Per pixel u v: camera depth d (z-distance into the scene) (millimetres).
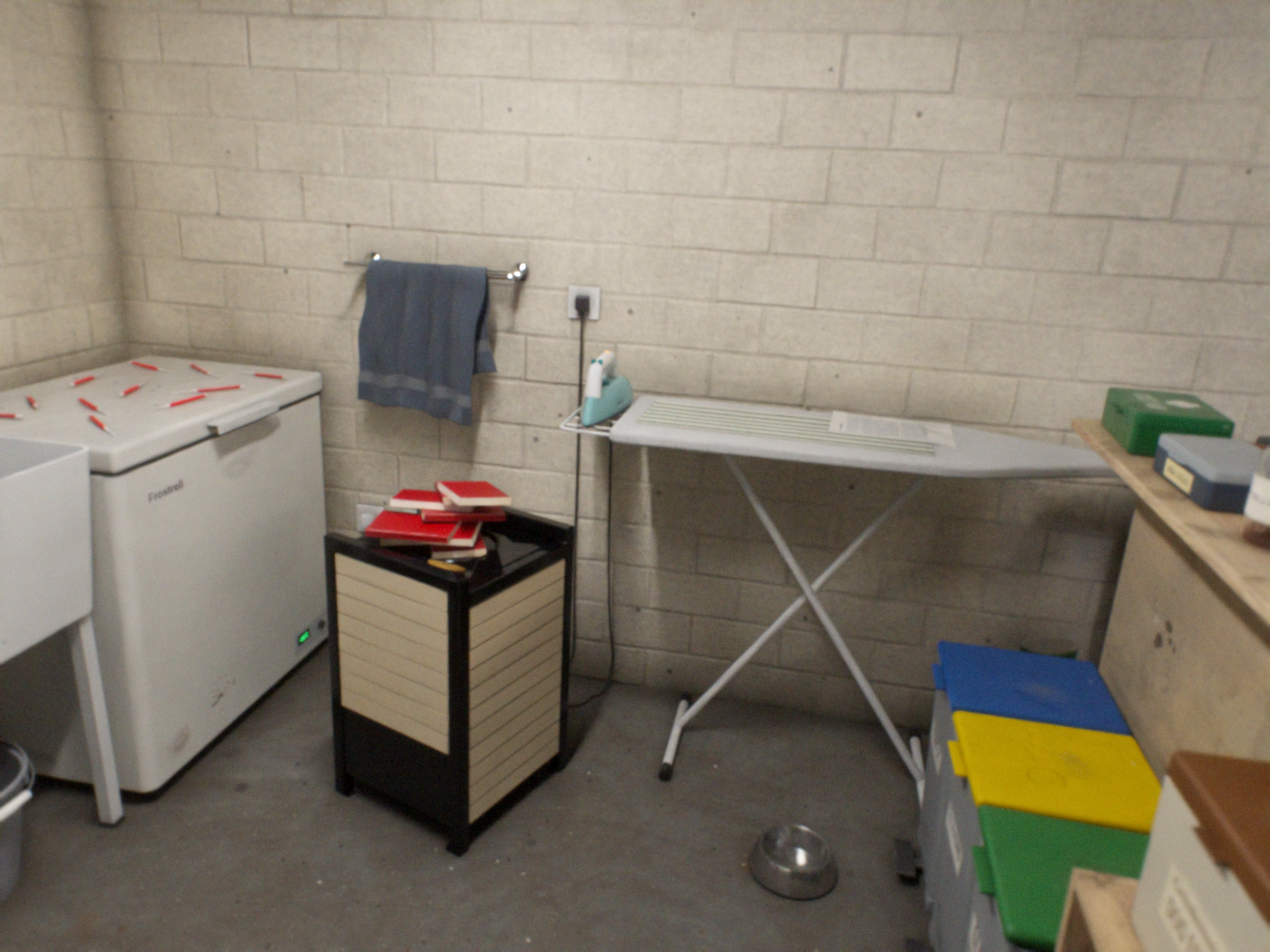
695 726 2533
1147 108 2043
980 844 1475
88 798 2147
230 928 1809
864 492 2412
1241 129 2021
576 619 2692
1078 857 1385
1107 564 2340
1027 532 2357
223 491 2232
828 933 1867
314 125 2430
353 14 2329
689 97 2223
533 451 2568
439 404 2429
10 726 2129
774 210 2257
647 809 2195
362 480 2703
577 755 2381
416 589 1892
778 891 1955
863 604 2500
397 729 2030
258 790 2195
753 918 1893
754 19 2148
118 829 2054
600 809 2186
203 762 2286
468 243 2436
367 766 2124
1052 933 1242
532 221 2385
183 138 2513
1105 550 2331
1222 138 2032
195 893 1889
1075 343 2207
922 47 2095
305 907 1865
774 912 1911
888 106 2143
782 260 2287
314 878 1939
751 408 2331
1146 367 2191
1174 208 2087
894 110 2142
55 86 2395
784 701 2631
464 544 1999
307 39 2370
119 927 1802
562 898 1917
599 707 2598
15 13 2265
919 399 2316
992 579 2409
